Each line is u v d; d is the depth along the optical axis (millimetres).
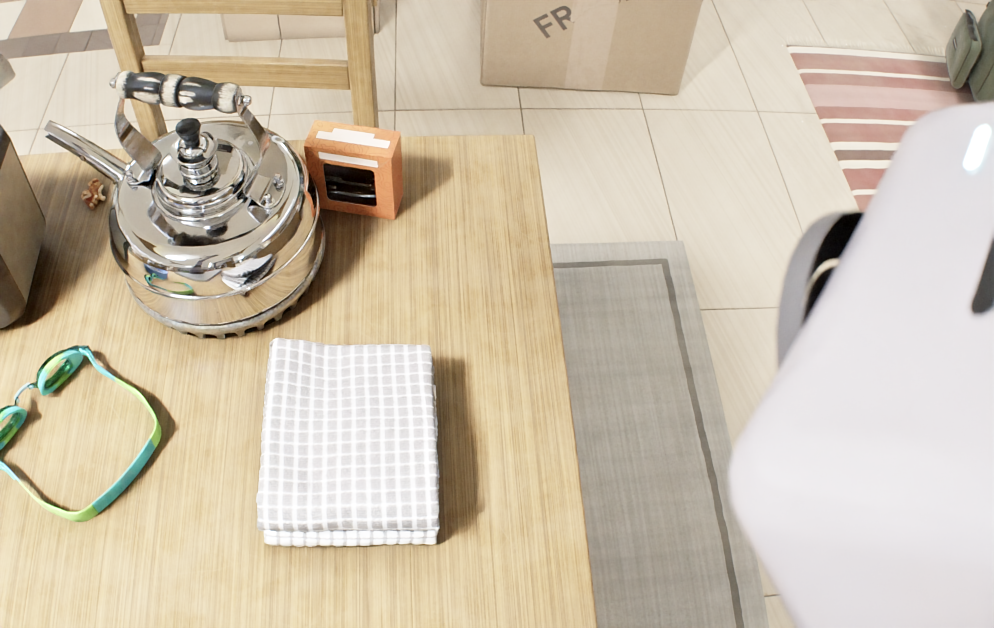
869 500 87
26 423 763
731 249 1900
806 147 2107
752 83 2243
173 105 688
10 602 661
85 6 2386
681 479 1569
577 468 761
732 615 1417
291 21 2234
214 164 759
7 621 651
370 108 1312
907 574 86
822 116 2174
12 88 2167
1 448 742
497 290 871
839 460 91
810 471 93
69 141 765
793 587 103
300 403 713
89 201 921
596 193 1983
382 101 2143
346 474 676
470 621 678
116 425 767
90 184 927
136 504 723
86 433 761
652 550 1487
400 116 2114
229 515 723
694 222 1943
